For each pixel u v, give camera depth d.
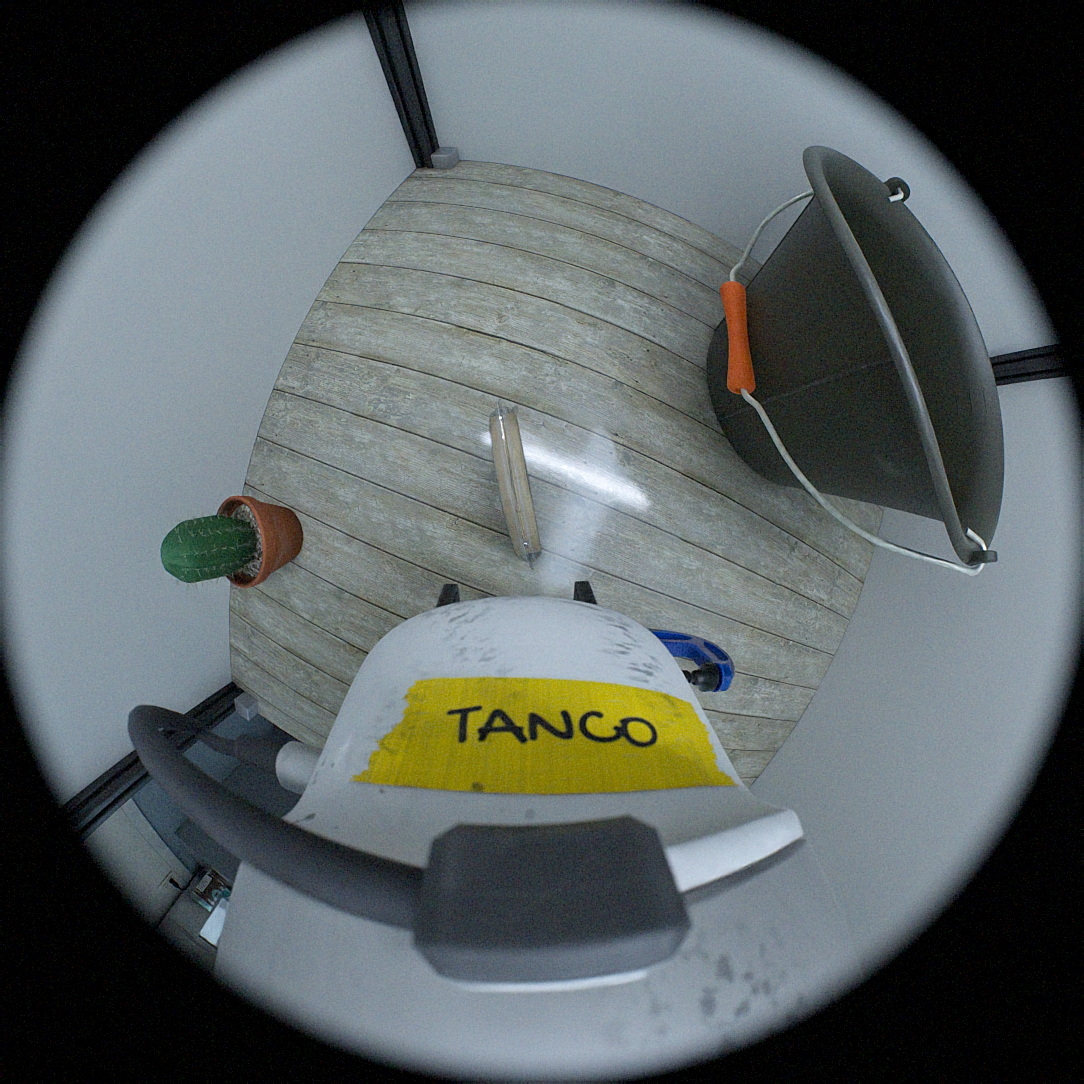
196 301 0.118
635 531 0.303
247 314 0.182
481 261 0.266
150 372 0.107
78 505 0.065
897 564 0.269
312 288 0.245
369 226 0.250
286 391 0.273
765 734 0.344
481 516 0.297
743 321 0.182
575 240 0.266
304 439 0.281
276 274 0.186
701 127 0.115
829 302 0.096
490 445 0.290
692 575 0.310
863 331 0.083
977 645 0.109
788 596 0.319
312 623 0.303
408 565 0.300
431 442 0.288
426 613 0.060
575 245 0.267
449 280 0.268
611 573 0.307
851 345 0.096
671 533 0.305
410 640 0.051
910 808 0.097
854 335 0.090
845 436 0.135
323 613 0.302
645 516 0.302
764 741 0.345
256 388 0.245
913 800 0.100
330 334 0.269
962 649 0.129
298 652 0.307
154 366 0.108
